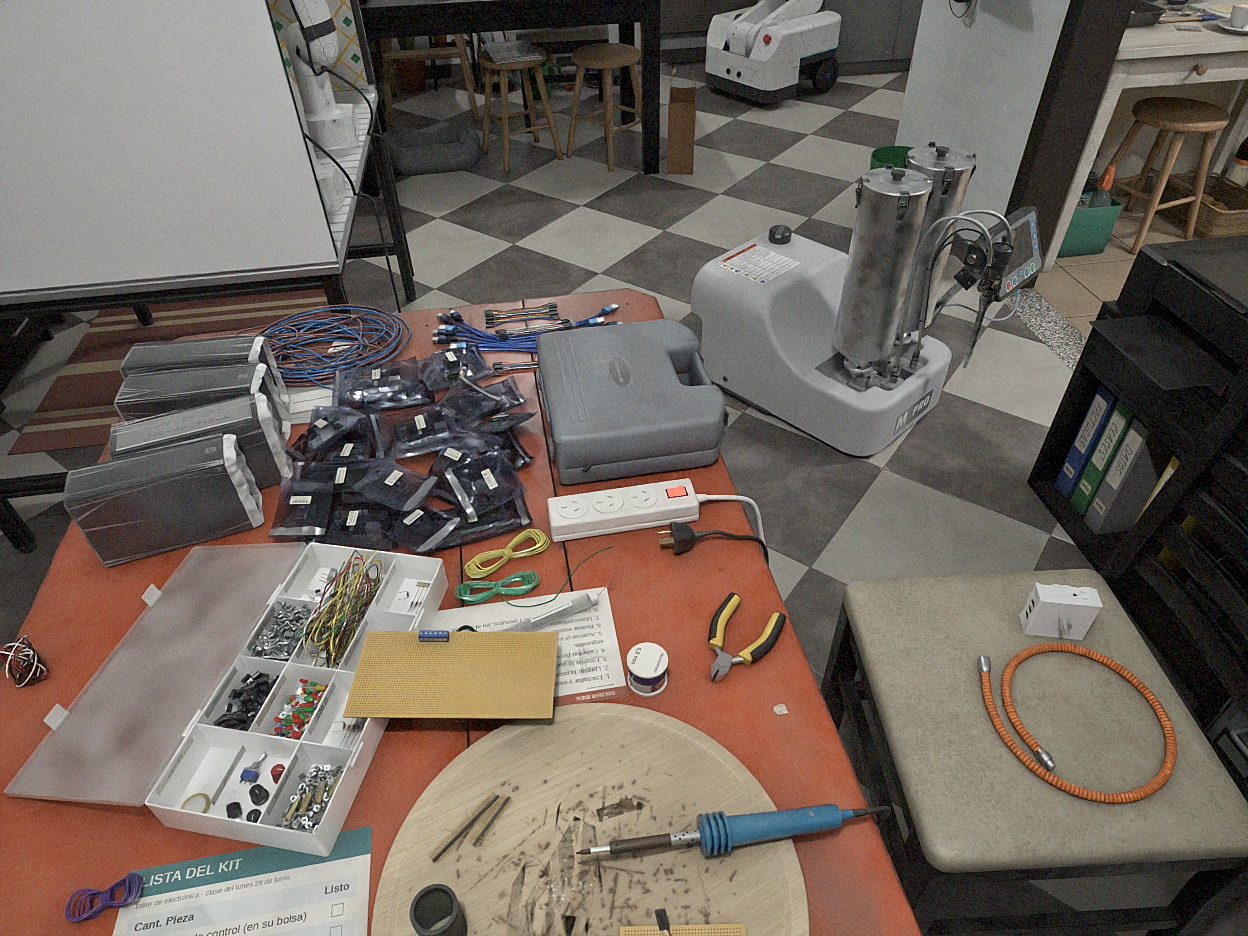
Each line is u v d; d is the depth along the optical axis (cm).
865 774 128.5
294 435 116.8
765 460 222.2
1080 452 198.2
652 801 73.0
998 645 119.2
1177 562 186.0
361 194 185.0
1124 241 312.8
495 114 439.3
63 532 207.7
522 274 304.3
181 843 73.2
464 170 381.4
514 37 481.9
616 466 106.0
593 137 409.9
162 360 111.6
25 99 136.2
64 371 262.1
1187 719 110.0
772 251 236.2
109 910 69.0
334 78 244.0
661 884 67.7
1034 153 254.9
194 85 138.7
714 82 450.0
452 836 71.1
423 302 290.6
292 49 195.3
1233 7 251.5
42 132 139.9
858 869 70.1
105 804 76.1
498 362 129.2
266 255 160.1
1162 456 180.9
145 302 164.3
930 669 116.5
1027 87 255.1
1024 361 254.5
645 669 81.6
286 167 149.8
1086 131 251.8
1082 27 230.7
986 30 272.8
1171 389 147.7
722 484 107.0
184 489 95.7
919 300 211.1
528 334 135.8
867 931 66.4
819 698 82.8
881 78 470.3
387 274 306.8
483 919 66.0
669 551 98.3
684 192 356.8
